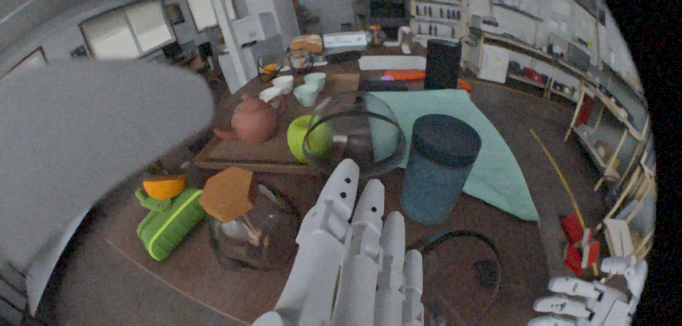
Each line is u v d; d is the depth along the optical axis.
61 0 0.774
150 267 0.271
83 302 0.969
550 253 0.606
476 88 1.959
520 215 0.189
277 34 2.485
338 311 0.058
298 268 0.055
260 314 0.206
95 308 0.935
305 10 4.765
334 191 0.078
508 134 1.301
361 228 0.080
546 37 1.228
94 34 1.839
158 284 1.043
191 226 0.301
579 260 0.432
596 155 0.561
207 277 0.248
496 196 0.215
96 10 1.657
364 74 0.624
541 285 0.128
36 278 0.911
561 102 1.519
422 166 0.189
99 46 2.090
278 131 0.449
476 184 0.236
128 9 2.269
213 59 4.177
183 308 0.923
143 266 0.274
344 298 0.060
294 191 0.322
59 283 1.115
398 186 0.288
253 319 0.203
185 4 3.458
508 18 1.516
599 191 0.554
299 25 2.995
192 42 4.073
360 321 0.052
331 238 0.063
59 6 0.849
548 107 1.476
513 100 1.675
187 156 0.476
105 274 1.142
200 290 0.236
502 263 0.171
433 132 0.180
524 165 1.046
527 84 1.986
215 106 2.860
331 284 0.054
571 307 0.056
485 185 0.231
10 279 0.708
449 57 0.368
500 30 1.757
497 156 0.273
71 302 0.965
